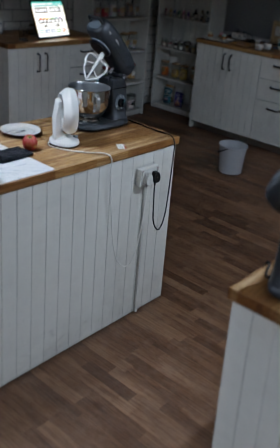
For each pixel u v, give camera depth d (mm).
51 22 5653
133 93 7141
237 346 1875
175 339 3192
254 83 6225
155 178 3066
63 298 2897
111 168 2841
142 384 2850
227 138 6632
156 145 3074
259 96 6221
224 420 1986
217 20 6855
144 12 6861
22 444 2469
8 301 2624
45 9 5602
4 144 2826
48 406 2670
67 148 2859
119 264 3103
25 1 5876
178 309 3453
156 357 3041
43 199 2597
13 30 5835
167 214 3363
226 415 1974
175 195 5006
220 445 2025
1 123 5498
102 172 2837
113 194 2948
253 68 6194
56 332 2937
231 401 1945
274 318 1741
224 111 6547
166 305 3480
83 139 3006
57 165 2640
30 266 2660
